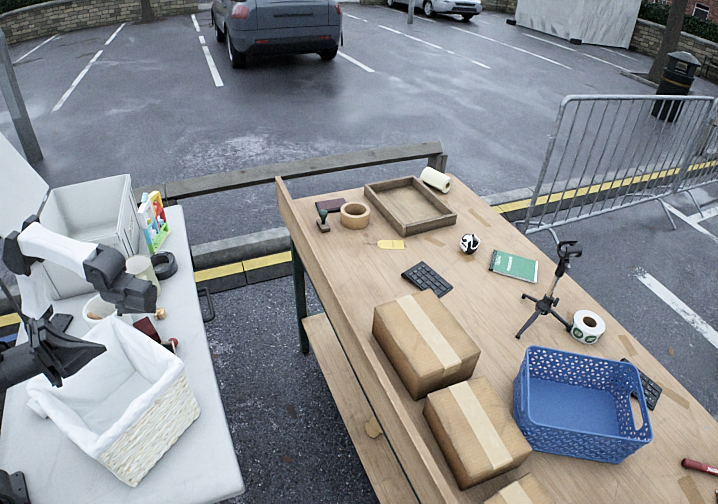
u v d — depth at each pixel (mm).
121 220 1175
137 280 812
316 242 1297
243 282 2312
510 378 914
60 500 697
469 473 661
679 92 5236
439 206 1457
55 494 705
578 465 737
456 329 903
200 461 817
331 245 1288
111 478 757
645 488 685
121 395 906
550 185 3414
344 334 962
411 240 1326
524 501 633
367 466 1283
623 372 825
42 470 741
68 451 789
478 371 929
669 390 873
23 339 1023
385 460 1302
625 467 726
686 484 679
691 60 4923
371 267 1212
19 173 1147
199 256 2366
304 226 1175
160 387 737
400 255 1262
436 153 2806
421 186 1539
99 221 1459
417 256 1262
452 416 751
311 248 1098
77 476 747
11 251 738
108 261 767
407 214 1434
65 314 1104
